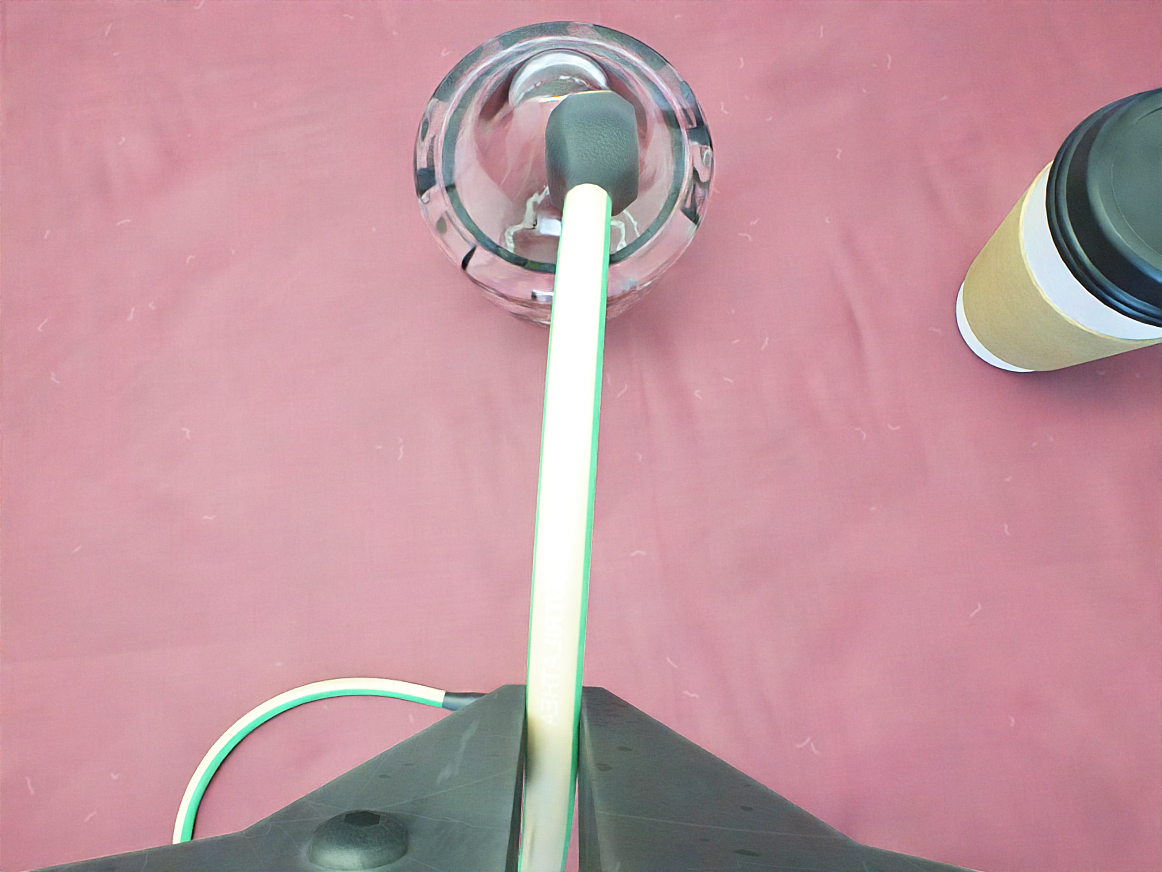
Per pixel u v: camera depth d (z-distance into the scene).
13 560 0.326
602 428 0.334
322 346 0.340
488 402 0.336
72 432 0.334
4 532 0.328
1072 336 0.273
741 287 0.344
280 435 0.334
